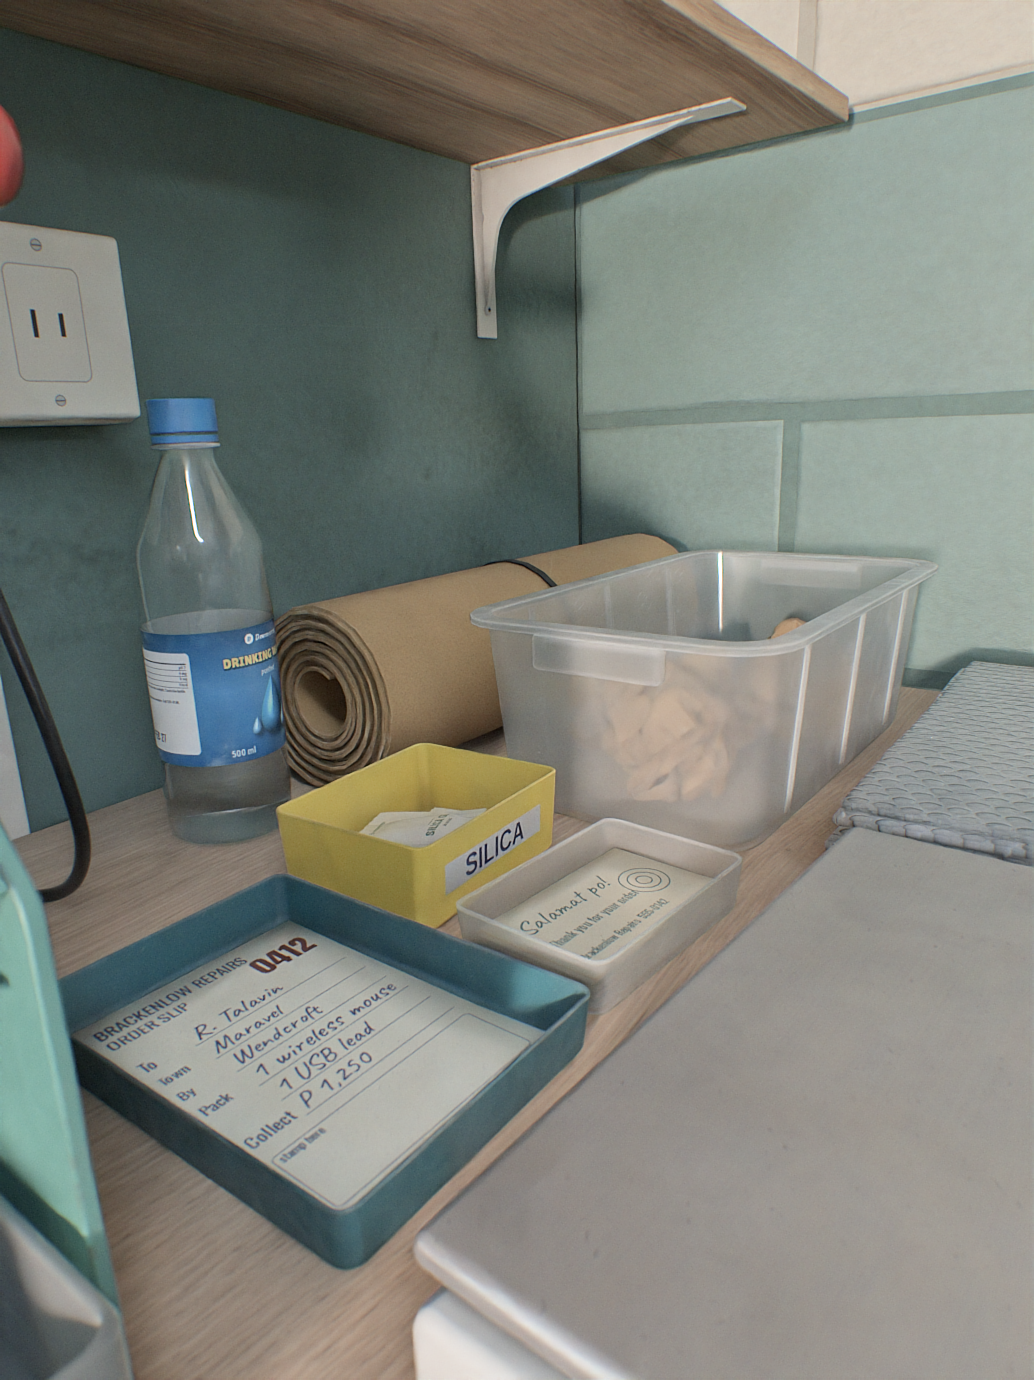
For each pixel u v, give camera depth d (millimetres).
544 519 835
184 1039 313
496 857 410
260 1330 215
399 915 382
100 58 478
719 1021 234
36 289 427
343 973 348
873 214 665
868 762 550
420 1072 292
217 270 547
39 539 489
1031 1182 181
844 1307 157
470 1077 289
